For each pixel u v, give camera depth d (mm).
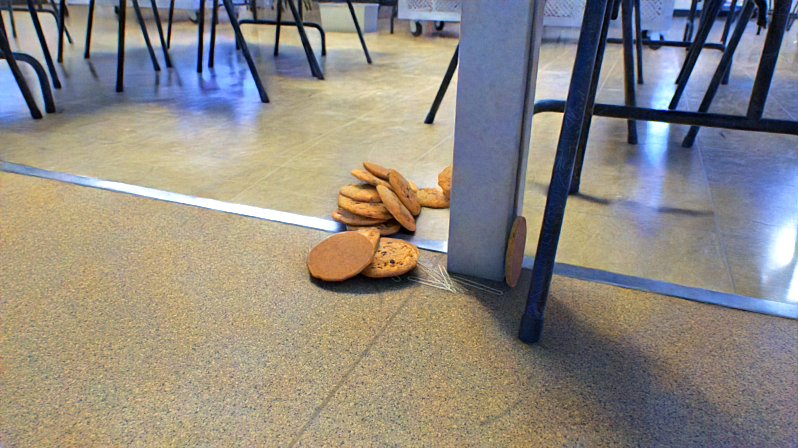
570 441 511
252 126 1569
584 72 625
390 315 697
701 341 658
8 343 630
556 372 601
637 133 1580
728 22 3841
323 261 780
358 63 2793
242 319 683
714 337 666
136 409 538
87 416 528
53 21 4857
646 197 1103
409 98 1986
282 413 537
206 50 3163
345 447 499
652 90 2237
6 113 1656
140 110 1727
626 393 572
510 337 659
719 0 1710
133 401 548
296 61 2816
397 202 924
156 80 2226
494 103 695
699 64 3019
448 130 1570
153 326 666
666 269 824
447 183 1027
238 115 1690
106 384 570
